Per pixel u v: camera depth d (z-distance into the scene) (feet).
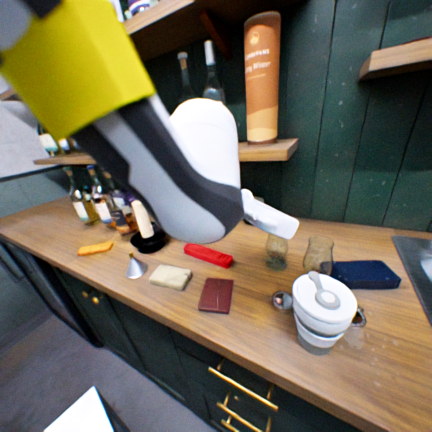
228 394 1.812
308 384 0.999
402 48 1.139
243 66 2.100
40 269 3.107
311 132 2.066
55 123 0.340
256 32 1.543
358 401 0.920
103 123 0.352
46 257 2.468
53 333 4.805
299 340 1.178
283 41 1.849
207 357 1.730
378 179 1.967
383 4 1.475
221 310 1.423
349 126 1.892
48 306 4.770
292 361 1.099
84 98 0.301
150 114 0.357
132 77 0.315
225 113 0.742
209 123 0.669
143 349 2.758
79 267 2.154
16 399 3.639
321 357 1.100
